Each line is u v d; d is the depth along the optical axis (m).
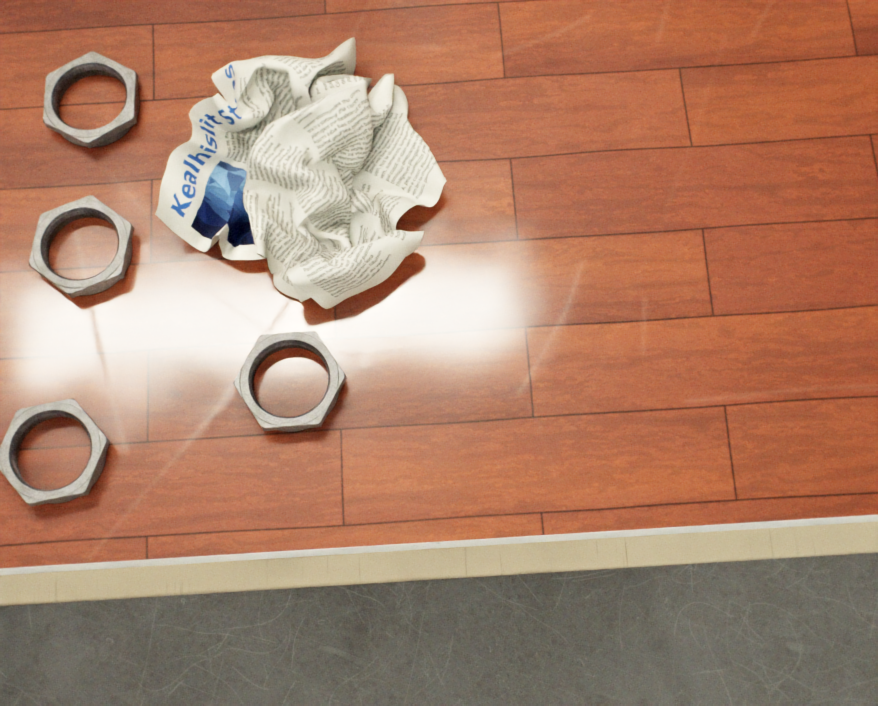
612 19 0.738
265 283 0.692
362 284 0.671
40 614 1.378
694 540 1.156
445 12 0.742
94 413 0.672
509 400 0.669
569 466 0.657
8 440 0.654
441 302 0.687
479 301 0.686
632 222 0.698
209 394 0.674
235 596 1.379
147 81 0.732
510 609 1.368
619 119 0.718
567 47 0.733
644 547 1.155
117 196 0.710
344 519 0.652
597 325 0.681
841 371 0.670
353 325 0.684
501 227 0.699
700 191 0.703
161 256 0.698
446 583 1.378
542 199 0.704
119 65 0.719
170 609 1.376
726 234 0.695
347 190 0.684
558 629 1.361
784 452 0.657
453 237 0.698
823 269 0.688
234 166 0.709
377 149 0.709
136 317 0.688
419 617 1.368
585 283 0.688
